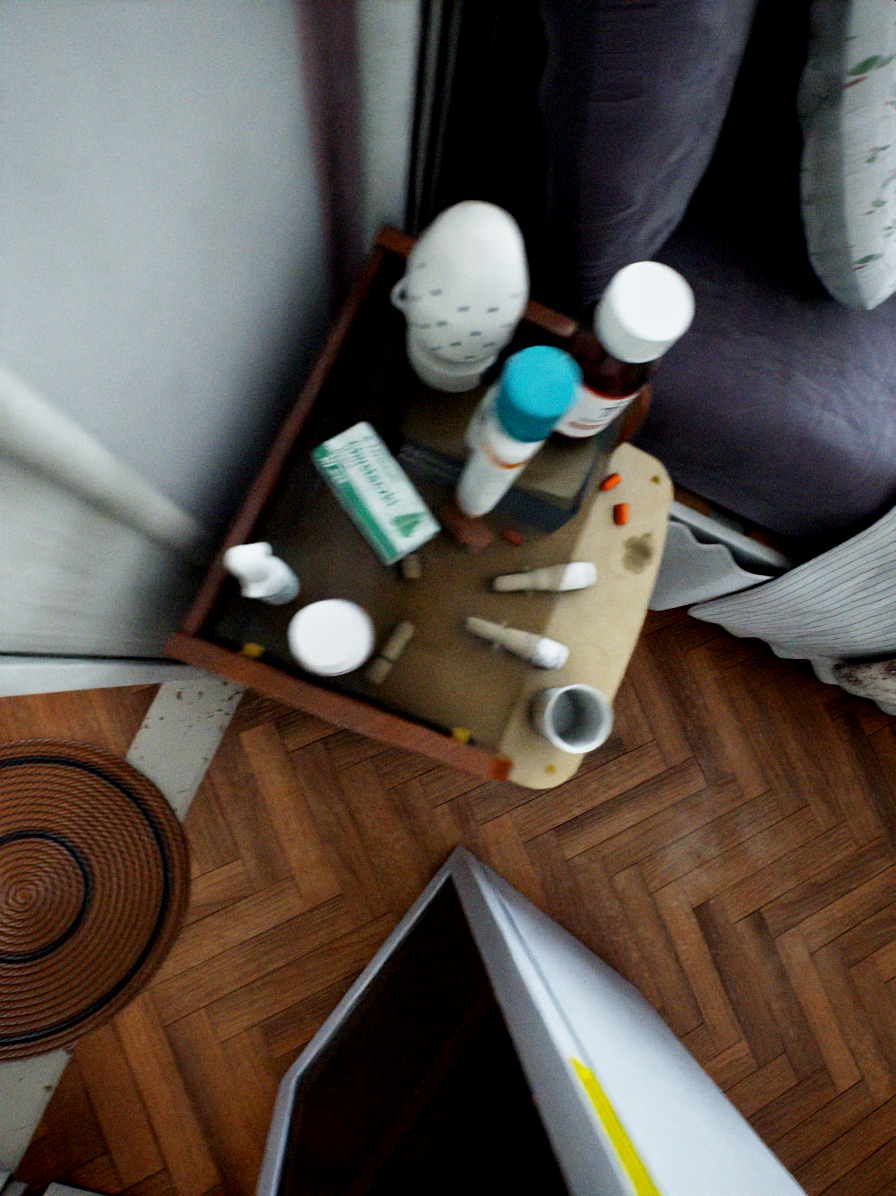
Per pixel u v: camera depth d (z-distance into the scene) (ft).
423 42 1.553
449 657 1.645
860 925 3.419
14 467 0.708
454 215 0.979
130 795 2.724
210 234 0.989
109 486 0.860
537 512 1.609
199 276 1.011
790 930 3.330
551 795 3.154
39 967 2.574
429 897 2.793
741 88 1.912
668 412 1.839
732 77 1.237
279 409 1.696
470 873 2.578
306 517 1.614
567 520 1.581
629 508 1.810
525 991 1.649
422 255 1.038
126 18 0.655
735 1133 1.902
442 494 1.698
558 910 3.087
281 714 2.935
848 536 2.127
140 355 0.943
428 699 1.619
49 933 2.596
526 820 3.112
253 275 1.199
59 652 0.988
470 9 1.827
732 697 3.434
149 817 2.727
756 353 1.800
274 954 2.799
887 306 1.935
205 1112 2.666
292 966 2.808
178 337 1.028
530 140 1.738
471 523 1.626
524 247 1.698
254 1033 2.742
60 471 0.753
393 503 1.233
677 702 3.362
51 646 0.956
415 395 1.522
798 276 1.873
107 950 2.631
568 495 1.558
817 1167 3.195
